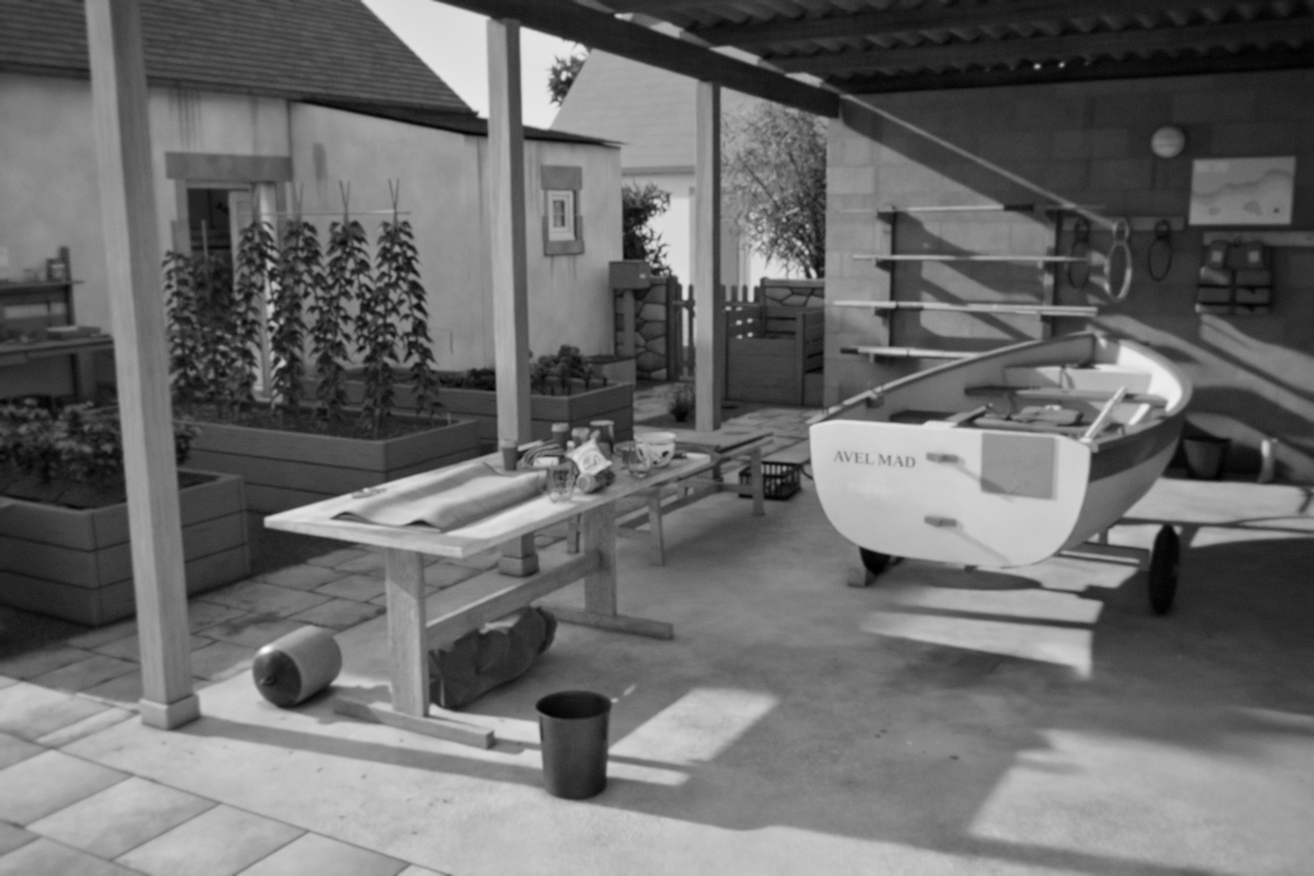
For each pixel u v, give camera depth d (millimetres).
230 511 6155
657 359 13361
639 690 4755
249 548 6842
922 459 4841
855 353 9456
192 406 8826
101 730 4440
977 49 7863
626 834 3658
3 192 9646
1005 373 7084
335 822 3749
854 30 7099
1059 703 4587
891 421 6270
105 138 4116
